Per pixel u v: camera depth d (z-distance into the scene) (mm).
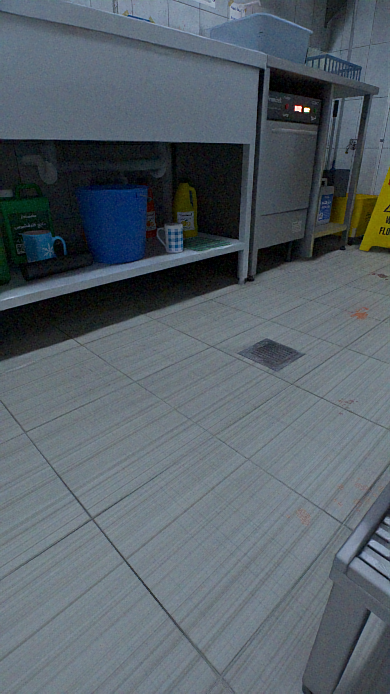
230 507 644
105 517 627
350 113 2525
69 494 670
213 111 1269
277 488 680
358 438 798
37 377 1026
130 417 868
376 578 278
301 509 639
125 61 1006
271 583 527
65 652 451
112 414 878
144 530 605
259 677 428
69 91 935
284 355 1152
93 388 977
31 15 818
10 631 471
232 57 1238
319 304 1513
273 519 622
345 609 313
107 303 1537
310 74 1543
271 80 1633
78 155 1593
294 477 703
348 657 345
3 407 904
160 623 481
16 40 821
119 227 1270
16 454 760
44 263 1176
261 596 511
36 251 1245
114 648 455
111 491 676
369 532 313
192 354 1141
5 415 875
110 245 1299
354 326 1319
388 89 2314
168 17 1655
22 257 1343
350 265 2045
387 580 276
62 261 1216
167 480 699
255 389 969
